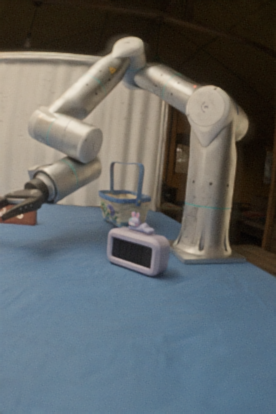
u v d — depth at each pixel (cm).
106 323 34.5
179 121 638.7
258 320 37.3
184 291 47.5
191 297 45.1
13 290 39.6
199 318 37.9
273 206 249.9
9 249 59.1
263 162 557.8
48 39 304.1
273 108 422.1
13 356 24.1
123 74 81.7
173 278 53.5
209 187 65.4
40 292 40.8
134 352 28.7
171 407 20.1
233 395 21.5
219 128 62.4
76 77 132.4
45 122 67.9
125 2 267.3
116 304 40.4
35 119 69.1
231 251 72.3
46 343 27.9
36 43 300.4
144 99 142.3
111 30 346.5
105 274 52.2
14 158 132.0
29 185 61.0
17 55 118.7
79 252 64.1
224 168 64.9
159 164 144.4
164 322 36.2
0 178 130.1
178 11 306.7
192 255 65.9
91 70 76.1
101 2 204.3
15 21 219.6
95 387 22.0
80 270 52.7
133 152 145.4
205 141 64.6
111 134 141.8
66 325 32.6
